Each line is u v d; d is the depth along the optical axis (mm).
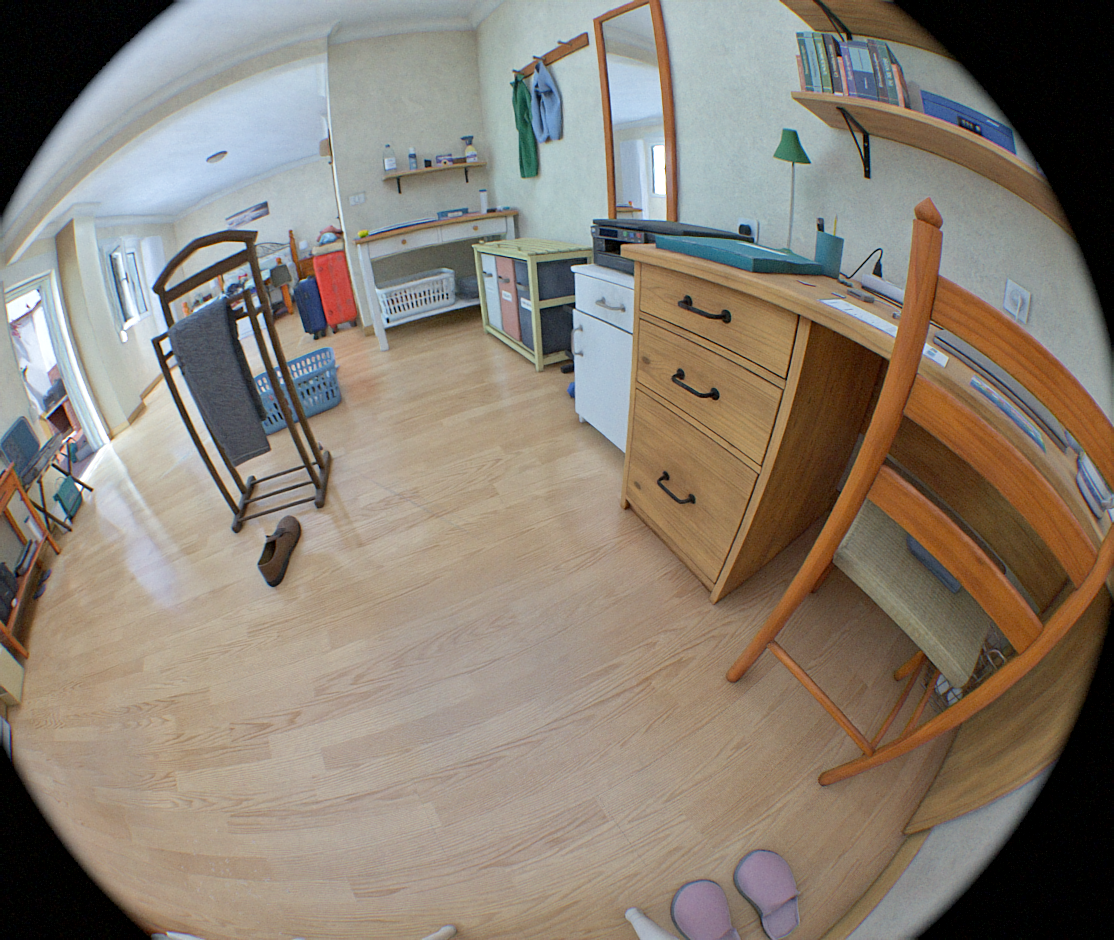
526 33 1191
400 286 2294
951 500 581
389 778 612
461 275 2894
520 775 627
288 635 881
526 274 1738
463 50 1618
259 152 3102
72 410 3082
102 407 2163
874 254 622
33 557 755
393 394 1916
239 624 894
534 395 1770
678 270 608
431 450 1496
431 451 1491
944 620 299
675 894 376
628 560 1035
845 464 928
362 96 1610
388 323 2414
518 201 2240
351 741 671
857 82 248
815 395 562
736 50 532
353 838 488
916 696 527
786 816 449
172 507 1350
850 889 222
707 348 661
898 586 368
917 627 319
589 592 968
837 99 321
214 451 1709
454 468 1398
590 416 1442
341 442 1607
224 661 790
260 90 1446
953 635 275
